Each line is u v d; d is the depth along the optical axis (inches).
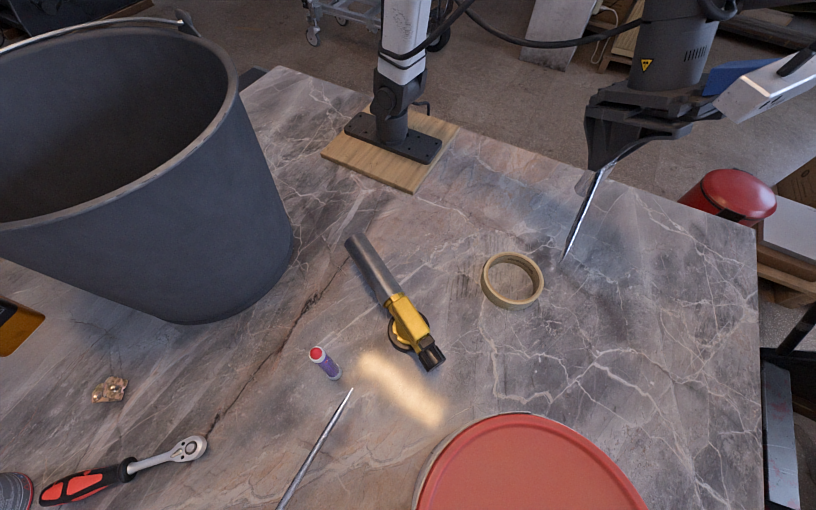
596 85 86.53
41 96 14.38
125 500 13.84
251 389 16.20
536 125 77.59
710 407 15.84
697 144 74.21
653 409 15.79
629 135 13.27
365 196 22.97
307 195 23.00
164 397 15.99
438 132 25.92
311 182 23.66
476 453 10.15
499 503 9.50
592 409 15.78
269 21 104.96
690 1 9.94
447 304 18.65
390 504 13.81
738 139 75.18
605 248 20.72
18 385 16.26
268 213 16.09
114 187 18.18
